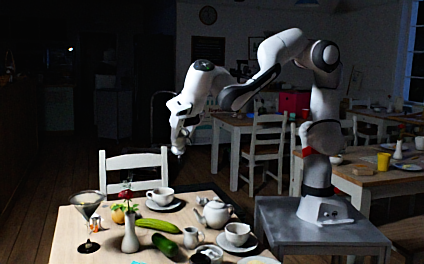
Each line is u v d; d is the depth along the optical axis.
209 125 5.442
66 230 1.264
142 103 5.800
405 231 1.943
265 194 3.627
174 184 3.847
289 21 6.392
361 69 5.971
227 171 4.350
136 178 4.014
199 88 1.107
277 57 1.180
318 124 1.294
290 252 1.217
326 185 1.345
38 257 2.382
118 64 8.960
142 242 1.195
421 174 2.032
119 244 1.178
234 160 3.616
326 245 1.217
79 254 1.112
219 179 4.050
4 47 8.060
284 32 1.228
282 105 4.145
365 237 1.249
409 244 1.803
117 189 1.838
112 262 1.073
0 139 2.811
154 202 1.506
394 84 5.311
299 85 6.664
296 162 2.499
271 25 6.280
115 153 5.038
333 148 1.245
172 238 1.227
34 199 3.344
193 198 1.588
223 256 1.123
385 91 5.498
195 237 1.152
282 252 1.214
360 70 5.993
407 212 2.892
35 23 8.195
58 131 6.042
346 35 6.298
